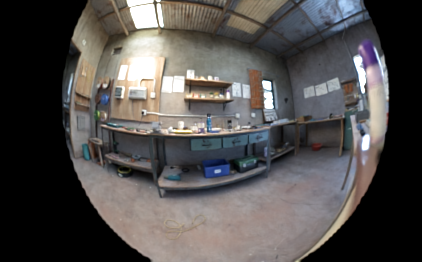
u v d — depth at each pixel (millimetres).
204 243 293
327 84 1869
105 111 1067
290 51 2802
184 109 1812
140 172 1183
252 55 2688
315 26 1429
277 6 1360
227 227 510
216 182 1126
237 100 2254
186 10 1528
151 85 1591
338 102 1512
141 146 1357
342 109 1374
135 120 1365
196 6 1467
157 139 1492
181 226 443
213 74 2147
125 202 357
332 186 469
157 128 920
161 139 1549
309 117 2241
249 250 205
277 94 2803
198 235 378
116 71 1292
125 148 1185
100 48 914
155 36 1762
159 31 1748
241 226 511
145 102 1501
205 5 1424
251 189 1150
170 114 1697
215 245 283
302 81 2730
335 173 643
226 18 1835
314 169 1101
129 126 1318
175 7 1385
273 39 2405
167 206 672
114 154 901
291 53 2906
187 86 1902
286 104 2910
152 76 1619
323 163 1114
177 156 1601
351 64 1002
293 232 238
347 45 992
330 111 1753
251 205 813
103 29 767
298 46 2268
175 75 1843
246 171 1406
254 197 957
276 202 756
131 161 997
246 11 1621
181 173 1282
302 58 2656
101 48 957
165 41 1847
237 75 2370
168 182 960
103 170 519
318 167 1090
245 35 2370
